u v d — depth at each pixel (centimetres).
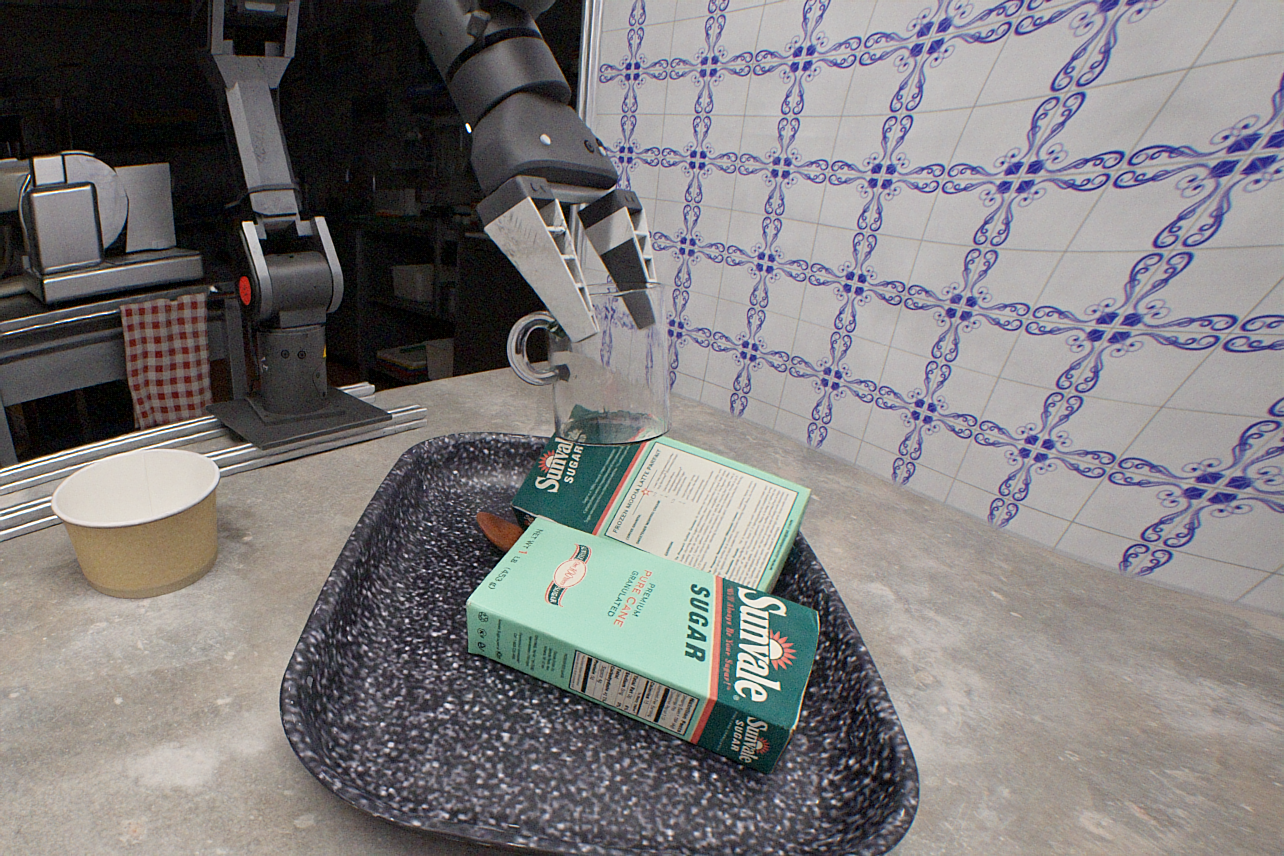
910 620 39.2
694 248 69.1
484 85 28.4
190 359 144.6
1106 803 25.8
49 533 49.5
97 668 36.2
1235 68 34.3
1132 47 36.7
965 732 30.2
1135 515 42.5
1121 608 39.9
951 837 24.8
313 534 48.8
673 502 39.2
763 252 62.2
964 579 43.5
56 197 120.5
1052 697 32.1
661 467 40.6
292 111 427.1
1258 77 33.9
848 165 51.2
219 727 32.6
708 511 38.0
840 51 48.2
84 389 286.5
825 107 50.8
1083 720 30.5
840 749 28.3
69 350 139.2
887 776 24.4
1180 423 39.4
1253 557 38.8
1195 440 39.2
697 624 31.6
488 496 53.5
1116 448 42.2
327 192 427.7
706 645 30.5
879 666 35.3
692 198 66.6
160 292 139.8
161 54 437.0
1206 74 35.1
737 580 35.9
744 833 26.2
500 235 29.0
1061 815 25.3
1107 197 39.0
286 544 47.6
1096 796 26.2
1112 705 31.4
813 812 26.5
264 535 48.8
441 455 53.6
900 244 50.2
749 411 71.1
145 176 141.3
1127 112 37.5
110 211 141.2
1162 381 39.5
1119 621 38.5
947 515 53.1
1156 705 31.4
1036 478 47.0
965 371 49.3
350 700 33.2
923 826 25.5
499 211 28.2
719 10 54.8
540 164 27.7
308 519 50.8
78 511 44.4
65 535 49.2
